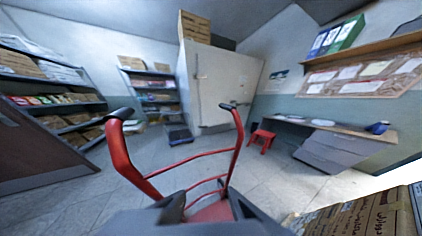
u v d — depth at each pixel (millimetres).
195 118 1643
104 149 1445
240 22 1450
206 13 1289
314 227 357
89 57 1635
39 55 1082
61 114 1475
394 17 691
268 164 1100
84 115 1488
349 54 840
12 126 584
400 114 751
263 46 1585
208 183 864
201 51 1133
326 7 793
